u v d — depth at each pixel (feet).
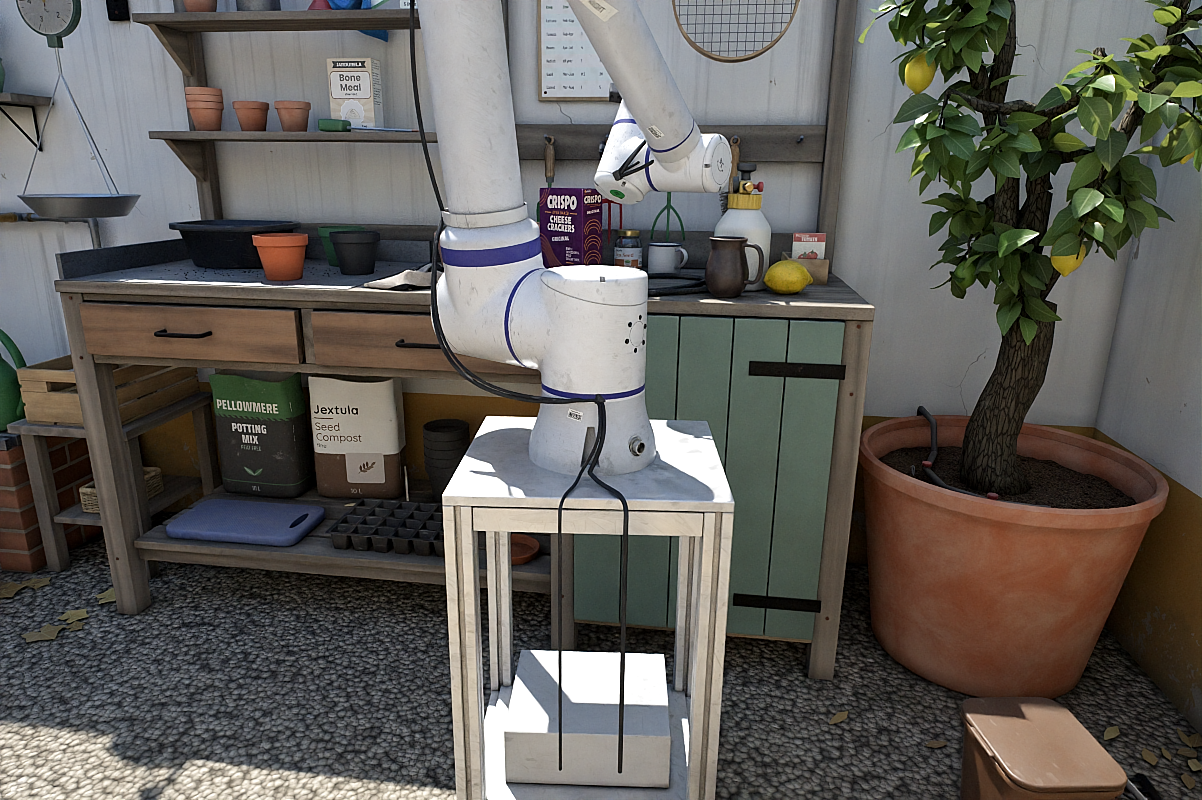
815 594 5.575
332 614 6.615
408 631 6.384
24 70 7.387
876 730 5.308
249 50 7.041
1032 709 4.529
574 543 5.731
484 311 3.886
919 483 5.326
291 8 6.888
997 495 5.472
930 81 5.165
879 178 6.603
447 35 3.471
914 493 5.357
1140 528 5.143
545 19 6.578
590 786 4.147
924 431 6.785
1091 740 4.284
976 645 5.468
